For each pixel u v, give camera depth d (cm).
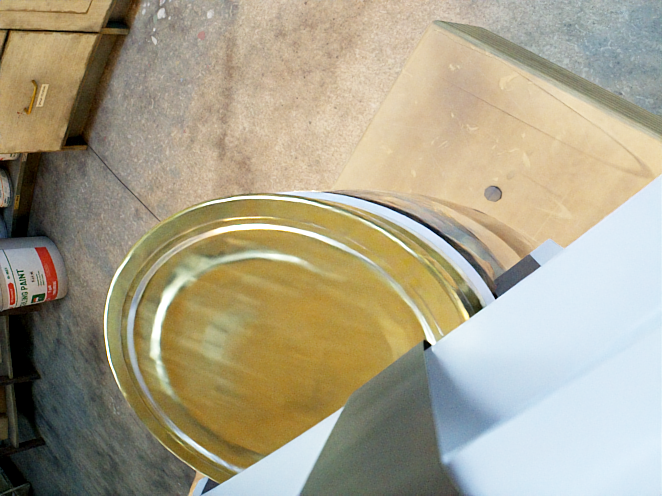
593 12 119.5
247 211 12.0
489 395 6.2
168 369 11.7
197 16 162.7
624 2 117.1
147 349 11.9
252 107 154.4
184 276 12.1
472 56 28.2
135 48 175.1
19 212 208.6
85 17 159.6
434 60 29.0
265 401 11.4
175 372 11.7
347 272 11.8
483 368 6.9
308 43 146.5
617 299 6.4
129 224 179.7
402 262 11.6
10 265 181.8
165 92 168.9
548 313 7.2
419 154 29.5
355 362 11.4
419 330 11.4
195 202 165.1
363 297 11.6
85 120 188.0
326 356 11.5
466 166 28.5
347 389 11.3
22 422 267.5
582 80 29.1
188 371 11.7
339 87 143.1
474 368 7.0
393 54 137.1
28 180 205.7
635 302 6.1
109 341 11.8
